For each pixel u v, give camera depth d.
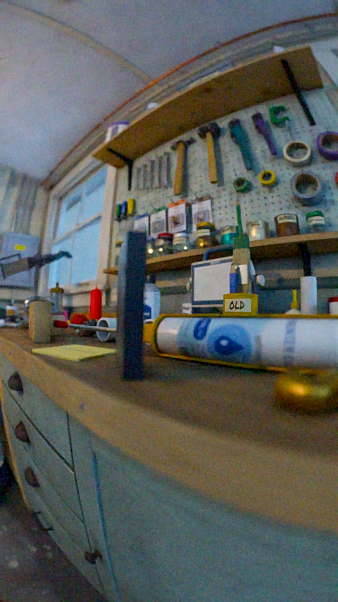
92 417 0.157
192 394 0.151
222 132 0.755
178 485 0.160
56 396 0.203
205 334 0.239
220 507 0.132
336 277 0.525
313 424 0.088
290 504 0.062
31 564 0.392
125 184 1.166
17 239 1.811
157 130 0.875
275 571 0.088
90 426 0.160
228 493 0.082
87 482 0.265
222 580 0.116
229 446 0.085
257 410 0.116
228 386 0.168
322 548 0.070
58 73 0.769
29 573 0.345
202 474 0.093
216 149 0.777
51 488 0.388
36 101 0.959
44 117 1.134
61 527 0.396
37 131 1.267
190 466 0.098
